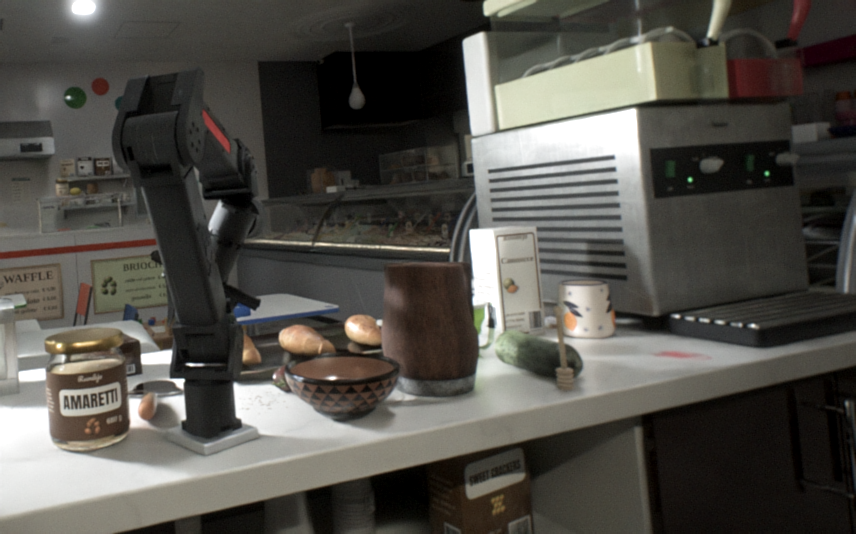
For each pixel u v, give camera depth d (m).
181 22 6.722
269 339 1.293
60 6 5.933
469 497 0.969
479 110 1.499
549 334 1.193
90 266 5.605
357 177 9.138
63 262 5.539
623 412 0.852
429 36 8.141
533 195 1.366
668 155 1.149
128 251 5.711
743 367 0.922
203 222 0.744
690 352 0.999
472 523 0.968
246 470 0.693
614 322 1.136
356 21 7.193
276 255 7.237
